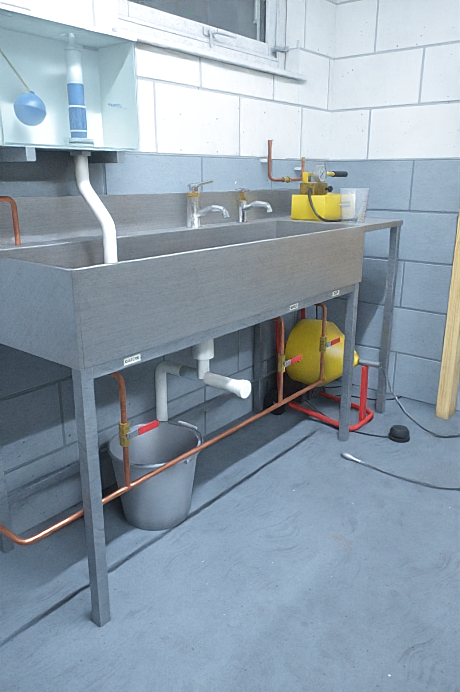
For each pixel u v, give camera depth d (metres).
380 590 1.483
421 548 1.649
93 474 1.250
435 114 2.374
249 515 1.805
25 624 1.370
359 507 1.850
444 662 1.267
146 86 1.773
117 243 1.672
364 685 1.209
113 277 1.185
